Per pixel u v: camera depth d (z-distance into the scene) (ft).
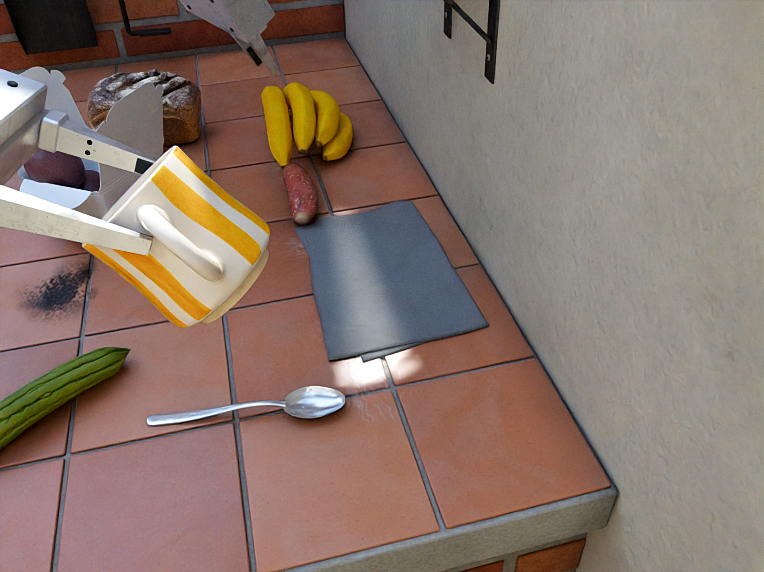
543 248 2.145
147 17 4.335
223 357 2.348
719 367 1.393
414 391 2.207
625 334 1.743
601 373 1.911
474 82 2.473
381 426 2.102
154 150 2.878
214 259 1.324
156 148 2.888
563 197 1.946
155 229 1.206
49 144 1.476
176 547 1.806
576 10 1.690
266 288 2.629
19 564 1.778
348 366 2.301
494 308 2.507
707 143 1.307
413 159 3.369
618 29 1.528
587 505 1.911
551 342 2.215
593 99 1.689
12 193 1.198
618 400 1.841
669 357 1.566
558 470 1.960
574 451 2.009
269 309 2.536
